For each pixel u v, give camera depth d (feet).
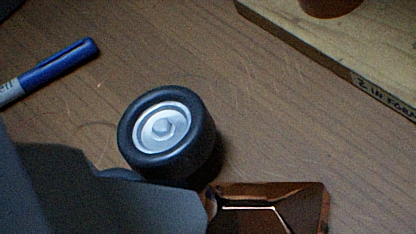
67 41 2.036
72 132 1.876
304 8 1.774
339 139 1.622
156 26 1.956
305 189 1.515
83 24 2.048
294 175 1.616
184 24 1.928
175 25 1.936
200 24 1.910
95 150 1.825
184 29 1.919
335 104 1.667
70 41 2.033
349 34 1.719
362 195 1.543
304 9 1.778
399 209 1.502
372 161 1.572
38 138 1.903
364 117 1.628
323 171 1.598
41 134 1.907
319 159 1.615
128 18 2.003
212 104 1.777
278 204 1.483
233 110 1.749
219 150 1.709
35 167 0.189
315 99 1.691
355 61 1.628
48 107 1.943
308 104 1.690
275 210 1.478
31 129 1.926
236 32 1.859
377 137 1.595
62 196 0.192
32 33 2.096
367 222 1.511
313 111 1.677
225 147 1.707
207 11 1.923
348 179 1.570
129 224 0.241
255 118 1.719
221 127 1.737
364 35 1.705
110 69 1.936
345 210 1.539
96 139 1.841
